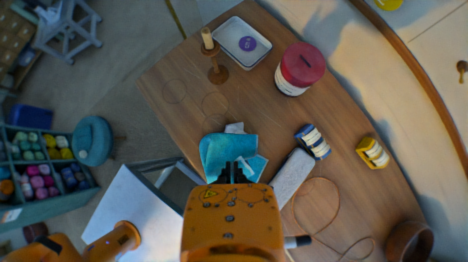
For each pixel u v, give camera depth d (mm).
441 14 122
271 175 417
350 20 290
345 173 403
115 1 1482
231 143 409
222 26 454
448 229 279
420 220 357
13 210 491
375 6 209
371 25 255
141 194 548
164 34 1362
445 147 230
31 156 768
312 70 324
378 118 397
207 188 194
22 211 559
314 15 365
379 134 428
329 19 336
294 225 396
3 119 1442
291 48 333
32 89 1440
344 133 417
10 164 594
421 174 332
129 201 547
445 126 199
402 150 368
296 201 404
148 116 1275
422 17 151
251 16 477
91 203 1217
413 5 152
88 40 1272
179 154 1223
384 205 380
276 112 436
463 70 124
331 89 434
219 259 91
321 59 326
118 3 1472
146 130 1262
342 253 373
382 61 286
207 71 462
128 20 1421
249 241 106
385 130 395
